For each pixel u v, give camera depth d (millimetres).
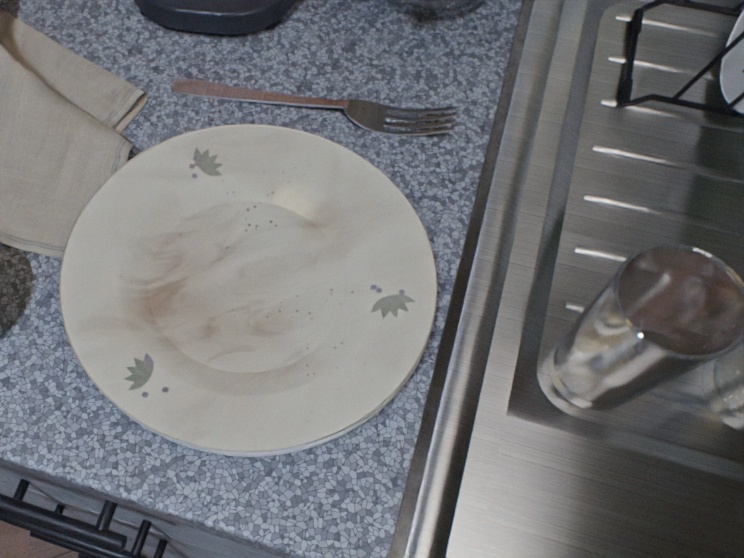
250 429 338
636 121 442
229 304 375
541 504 348
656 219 414
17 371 384
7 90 421
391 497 348
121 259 381
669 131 438
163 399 346
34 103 419
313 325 369
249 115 444
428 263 370
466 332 380
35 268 408
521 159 423
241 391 351
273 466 357
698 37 466
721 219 412
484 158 423
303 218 395
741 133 435
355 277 377
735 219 412
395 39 463
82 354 354
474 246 400
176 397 347
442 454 355
